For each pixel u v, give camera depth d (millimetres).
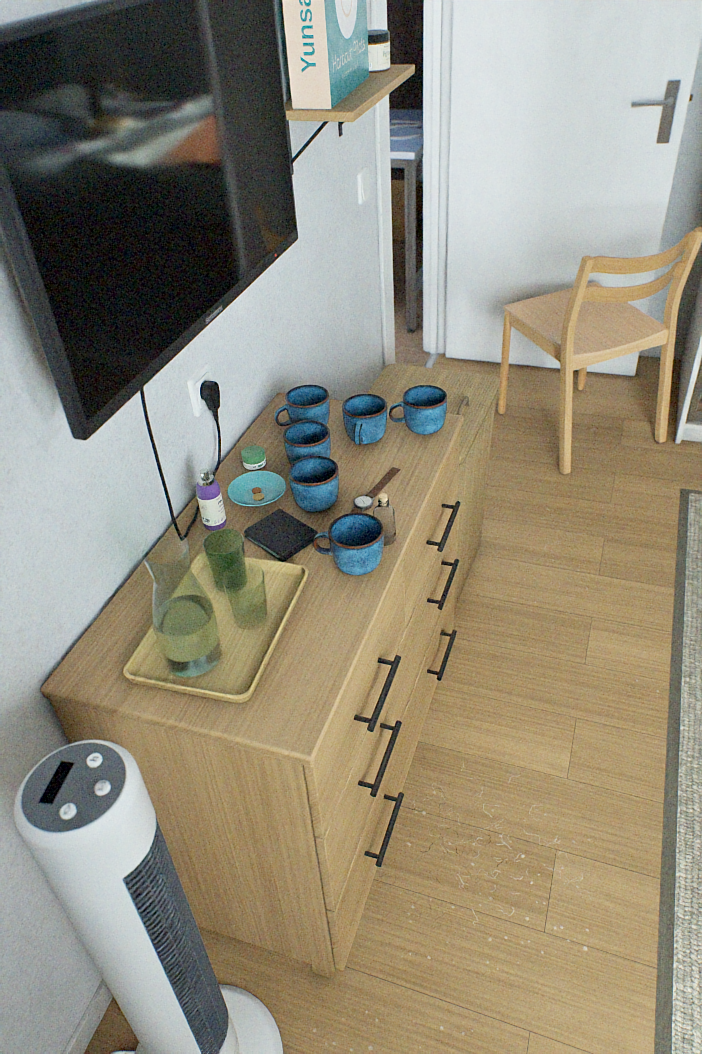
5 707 1200
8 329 1080
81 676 1256
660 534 2654
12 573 1165
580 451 3048
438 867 1819
